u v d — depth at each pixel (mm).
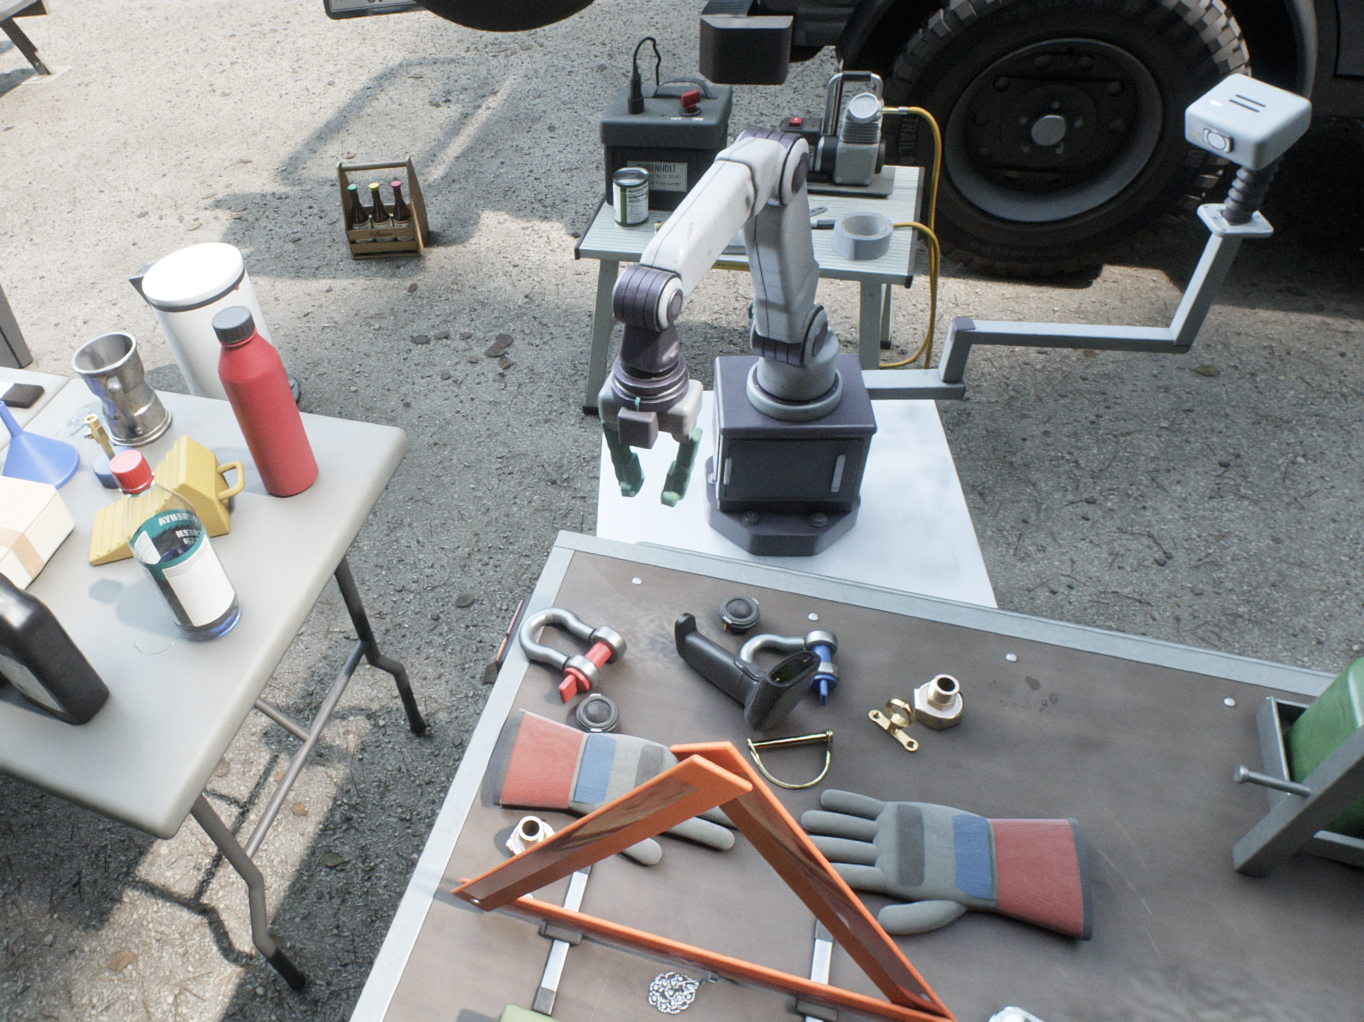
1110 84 2073
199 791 930
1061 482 1932
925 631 1036
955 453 2038
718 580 1133
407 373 2564
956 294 2427
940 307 2399
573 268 2799
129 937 1574
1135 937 785
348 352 2680
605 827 654
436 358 2590
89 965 1550
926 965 801
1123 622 1680
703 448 1516
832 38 2310
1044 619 1053
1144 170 2111
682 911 870
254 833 1273
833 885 627
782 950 831
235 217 3400
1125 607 1701
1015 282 2424
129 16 5634
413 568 2061
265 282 3038
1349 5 1829
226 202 3512
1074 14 1941
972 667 995
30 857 1711
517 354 2543
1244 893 792
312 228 3248
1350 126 2719
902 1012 733
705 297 2590
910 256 1770
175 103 4372
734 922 855
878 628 1049
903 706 919
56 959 1566
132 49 5125
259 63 4571
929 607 1056
